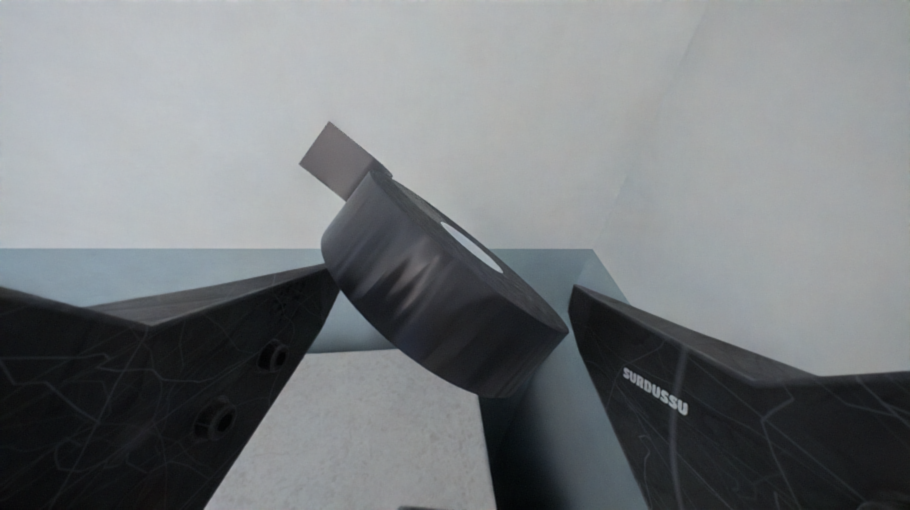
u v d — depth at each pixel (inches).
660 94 10.25
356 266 3.05
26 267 11.38
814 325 6.46
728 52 8.22
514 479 24.70
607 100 10.16
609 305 3.17
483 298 2.82
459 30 8.48
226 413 2.24
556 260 14.50
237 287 2.56
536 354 3.33
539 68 9.32
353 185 5.89
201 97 8.73
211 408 2.20
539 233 13.34
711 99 8.68
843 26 6.04
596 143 11.06
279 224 11.54
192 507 2.21
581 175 11.80
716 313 8.52
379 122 9.72
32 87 8.13
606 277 13.27
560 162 11.35
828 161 6.25
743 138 7.85
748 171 7.73
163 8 7.49
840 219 6.08
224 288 2.50
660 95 10.27
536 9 8.40
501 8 8.29
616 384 3.00
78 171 9.55
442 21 8.31
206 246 11.75
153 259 11.82
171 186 10.18
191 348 2.02
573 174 11.73
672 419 2.37
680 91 9.67
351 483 10.92
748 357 2.19
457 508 10.69
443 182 11.28
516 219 12.73
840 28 6.09
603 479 13.44
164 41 7.87
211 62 8.26
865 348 5.74
